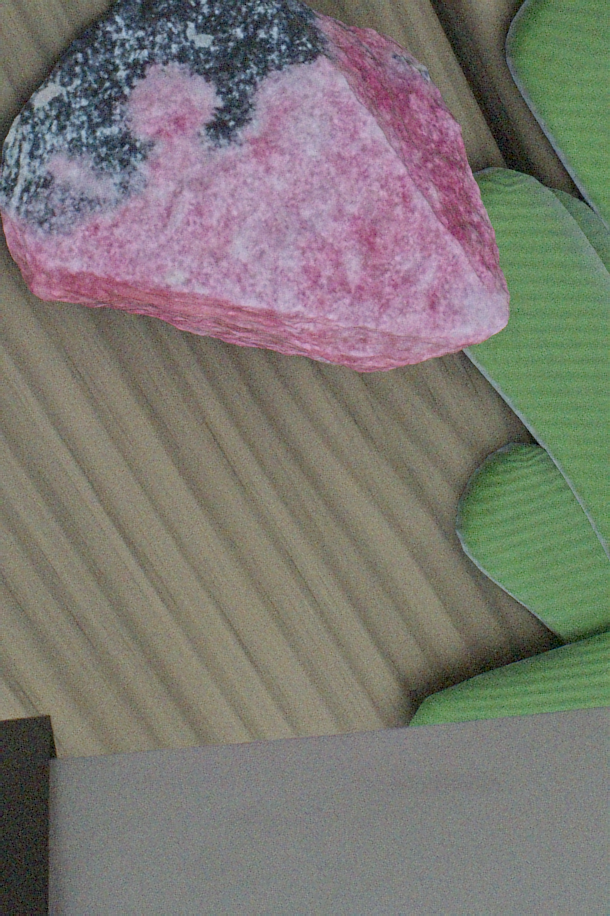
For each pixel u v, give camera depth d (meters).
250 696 0.322
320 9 0.313
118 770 0.074
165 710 0.313
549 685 0.347
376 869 0.061
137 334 0.302
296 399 0.320
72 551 0.301
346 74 0.288
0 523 0.293
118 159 0.281
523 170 0.346
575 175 0.341
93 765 0.075
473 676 0.347
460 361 0.337
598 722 0.074
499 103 0.339
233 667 0.319
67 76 0.287
